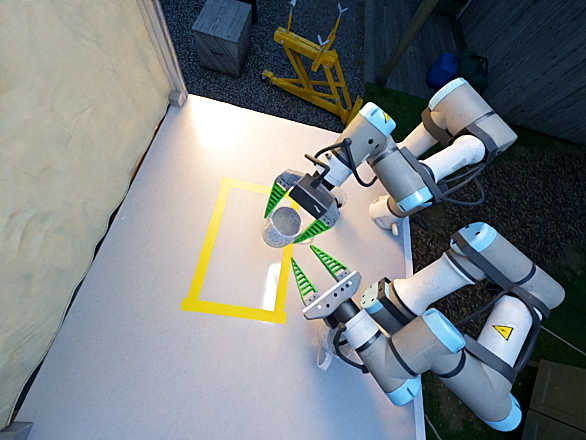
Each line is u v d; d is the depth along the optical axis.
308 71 2.228
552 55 2.003
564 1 1.994
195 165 0.715
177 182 0.682
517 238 1.985
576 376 1.298
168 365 0.516
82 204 0.507
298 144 0.833
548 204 2.241
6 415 0.428
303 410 0.538
